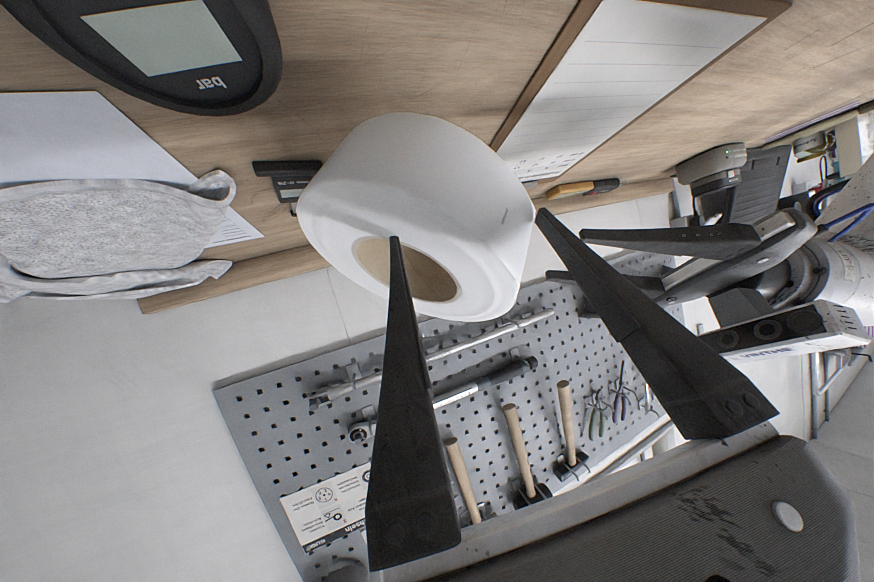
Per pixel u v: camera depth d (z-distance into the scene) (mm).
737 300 164
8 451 319
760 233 135
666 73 211
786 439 57
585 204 630
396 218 106
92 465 354
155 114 124
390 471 58
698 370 68
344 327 479
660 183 730
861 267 148
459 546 52
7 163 116
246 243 339
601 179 559
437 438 64
